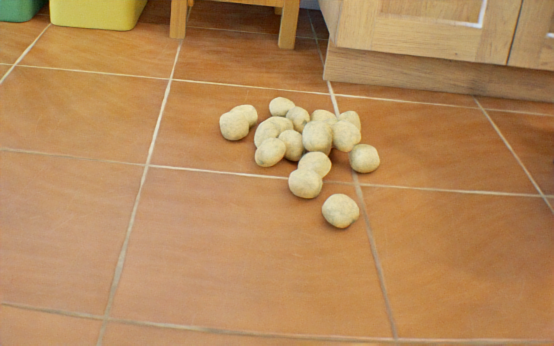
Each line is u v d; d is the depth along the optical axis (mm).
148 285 720
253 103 1190
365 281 748
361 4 1173
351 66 1296
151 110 1133
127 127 1069
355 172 986
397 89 1302
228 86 1252
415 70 1289
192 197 894
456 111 1223
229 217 857
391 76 1299
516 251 810
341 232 839
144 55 1369
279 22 1646
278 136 1010
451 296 725
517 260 792
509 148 1091
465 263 785
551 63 1193
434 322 683
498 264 784
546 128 1179
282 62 1390
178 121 1102
